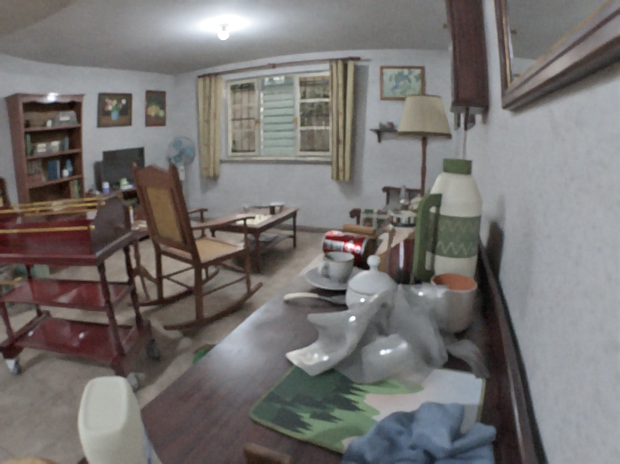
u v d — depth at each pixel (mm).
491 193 902
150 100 4486
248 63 4401
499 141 774
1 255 1223
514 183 598
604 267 211
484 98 931
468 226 584
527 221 487
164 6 2092
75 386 1467
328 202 4486
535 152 442
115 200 1495
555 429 242
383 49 3767
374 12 2522
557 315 306
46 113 2898
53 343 1490
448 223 592
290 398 408
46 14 1572
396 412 330
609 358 184
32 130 2572
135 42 2839
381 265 790
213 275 2920
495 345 473
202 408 384
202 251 2433
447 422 278
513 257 570
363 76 3940
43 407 1268
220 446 325
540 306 373
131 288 1650
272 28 3007
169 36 2878
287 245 4057
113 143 4001
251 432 351
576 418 211
